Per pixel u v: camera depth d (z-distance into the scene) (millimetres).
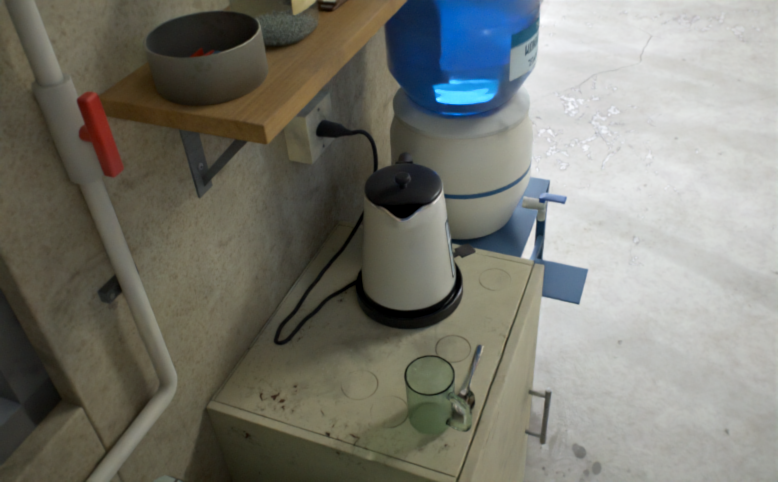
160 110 688
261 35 704
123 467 870
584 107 3232
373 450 950
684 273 2341
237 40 759
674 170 2806
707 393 1960
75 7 670
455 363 1061
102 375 803
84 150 662
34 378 747
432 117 1226
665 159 2870
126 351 834
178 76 667
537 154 2946
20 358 725
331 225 1325
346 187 1358
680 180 2751
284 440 993
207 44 763
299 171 1163
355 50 807
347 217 1390
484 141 1223
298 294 1195
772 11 3966
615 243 2477
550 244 2491
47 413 774
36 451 739
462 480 912
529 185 1511
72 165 666
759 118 3081
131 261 761
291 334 1114
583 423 1904
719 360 2049
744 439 1841
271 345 1108
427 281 1085
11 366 716
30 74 637
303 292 1199
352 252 1274
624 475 1778
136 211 805
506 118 1226
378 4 868
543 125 3126
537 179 1527
